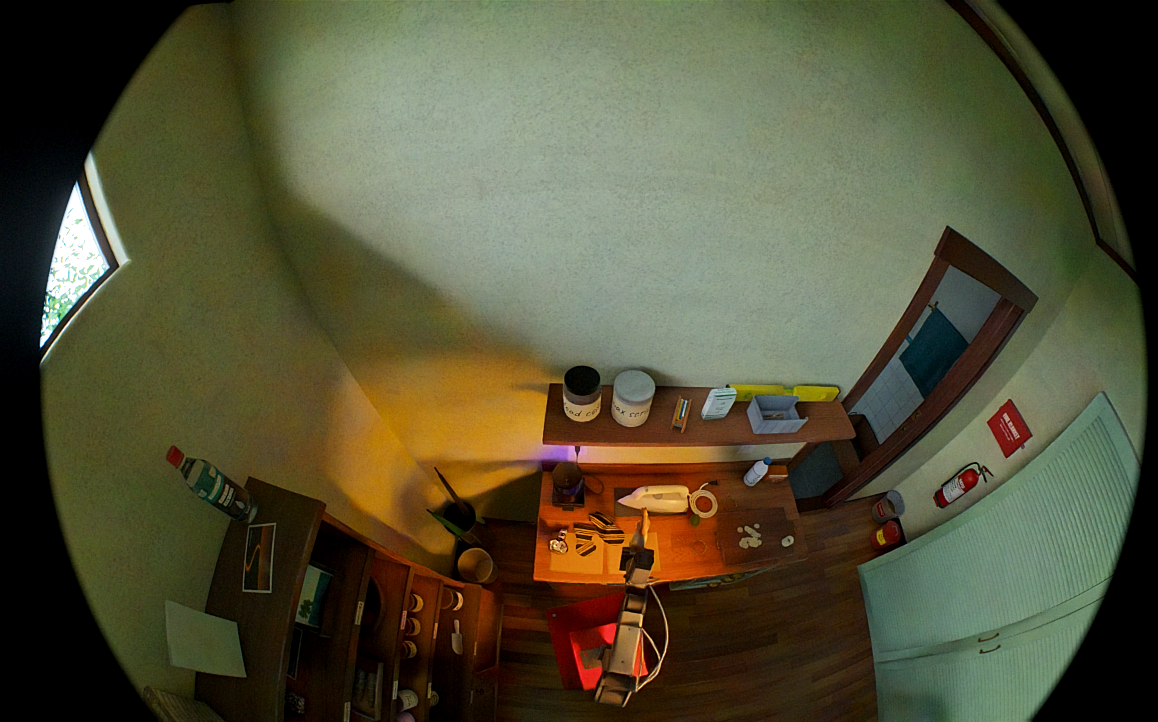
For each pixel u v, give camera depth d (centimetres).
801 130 40.3
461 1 24.6
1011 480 60.9
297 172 41.9
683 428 81.2
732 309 73.3
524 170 50.5
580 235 60.8
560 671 135.5
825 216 52.6
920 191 41.5
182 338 28.0
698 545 112.4
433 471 144.3
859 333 76.0
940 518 136.0
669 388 93.5
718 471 135.1
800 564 176.4
